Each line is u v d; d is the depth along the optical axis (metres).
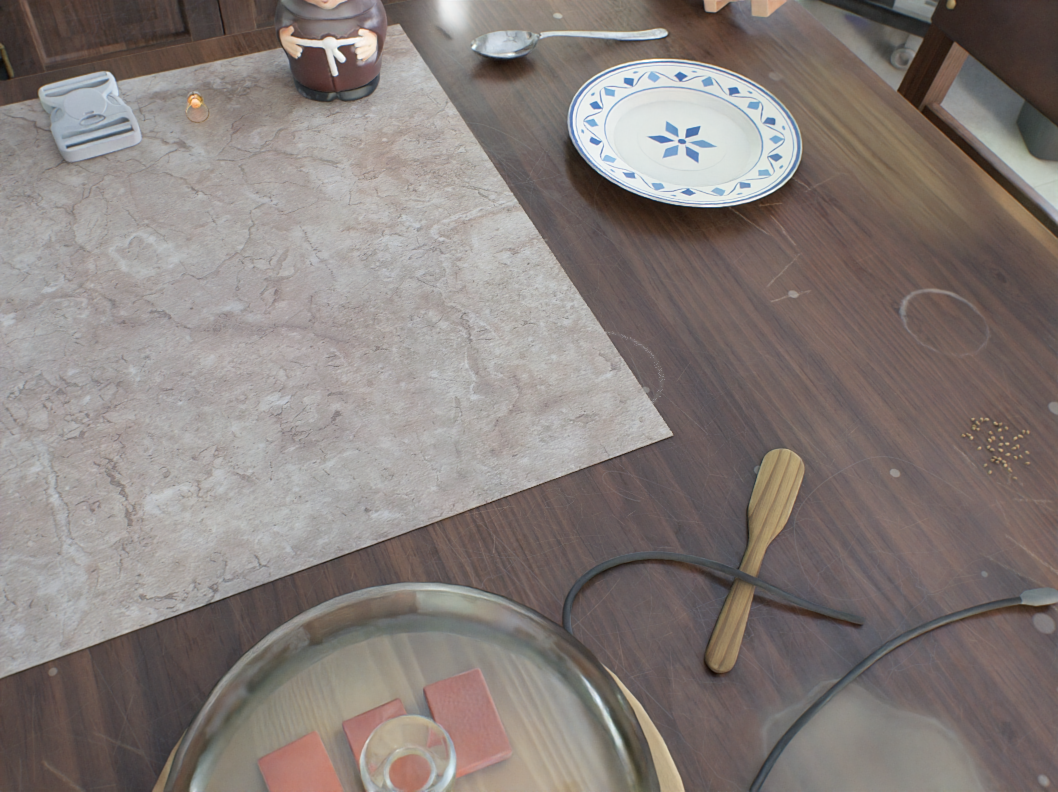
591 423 0.626
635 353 0.666
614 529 0.581
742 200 0.741
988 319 0.706
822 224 0.758
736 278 0.716
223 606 0.536
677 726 0.510
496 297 0.688
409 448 0.606
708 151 0.797
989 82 2.250
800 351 0.676
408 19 0.898
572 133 0.778
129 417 0.607
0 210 0.712
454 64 0.859
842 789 0.495
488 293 0.690
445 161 0.775
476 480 0.594
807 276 0.722
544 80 0.852
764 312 0.697
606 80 0.827
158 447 0.595
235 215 0.723
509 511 0.584
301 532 0.565
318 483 0.586
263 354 0.644
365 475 0.592
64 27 1.734
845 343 0.683
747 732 0.510
